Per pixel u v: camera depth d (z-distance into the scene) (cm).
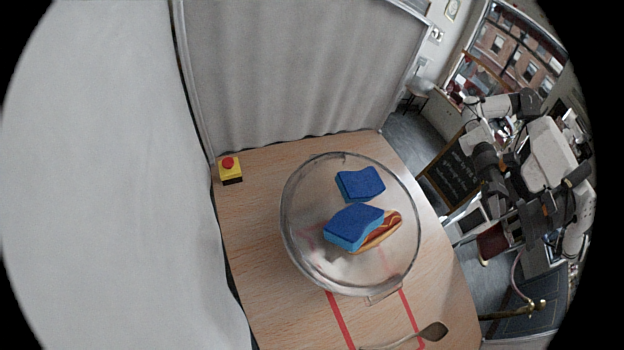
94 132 6.8
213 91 43.4
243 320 33.2
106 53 6.2
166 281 13.6
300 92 54.1
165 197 18.6
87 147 6.2
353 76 54.6
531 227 13.4
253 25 31.3
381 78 58.2
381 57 49.5
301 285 43.8
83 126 5.6
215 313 21.2
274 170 63.1
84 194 5.9
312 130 73.4
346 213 31.3
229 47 33.8
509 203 37.9
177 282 15.9
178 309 12.7
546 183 17.9
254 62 40.0
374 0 30.5
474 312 36.5
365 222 27.6
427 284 45.2
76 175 5.2
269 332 35.5
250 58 38.9
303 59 44.2
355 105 68.7
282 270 45.5
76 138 5.1
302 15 32.5
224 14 26.1
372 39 42.6
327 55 45.5
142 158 14.1
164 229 16.9
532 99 18.5
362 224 27.3
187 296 16.4
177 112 30.4
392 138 203.4
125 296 6.8
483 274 111.9
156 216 15.6
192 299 17.2
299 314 39.2
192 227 26.6
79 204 5.3
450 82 213.8
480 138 31.7
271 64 42.4
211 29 28.6
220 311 23.7
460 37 151.9
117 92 9.1
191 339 11.0
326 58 46.4
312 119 68.3
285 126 65.1
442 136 240.3
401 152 191.4
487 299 93.8
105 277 5.8
